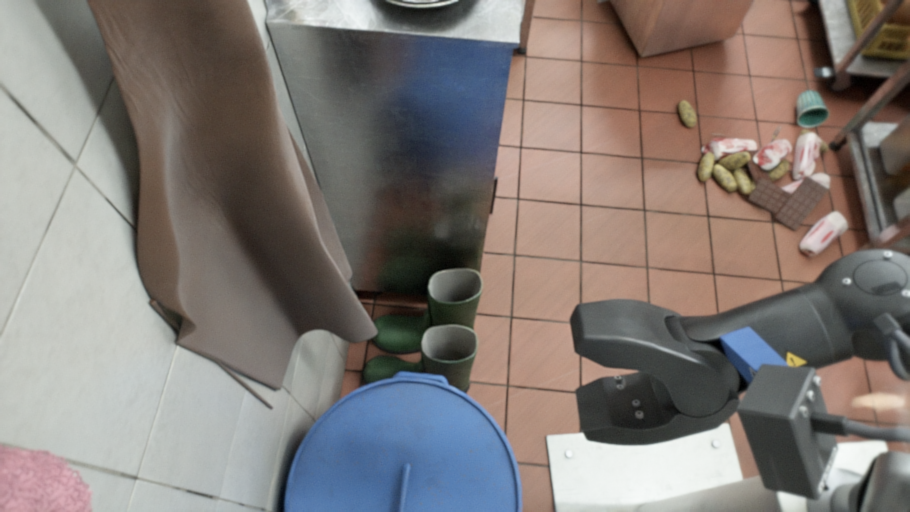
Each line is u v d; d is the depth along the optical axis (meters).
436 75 0.903
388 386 1.180
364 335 1.048
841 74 2.061
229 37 0.479
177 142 0.555
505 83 0.904
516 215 1.920
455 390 1.171
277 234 0.714
